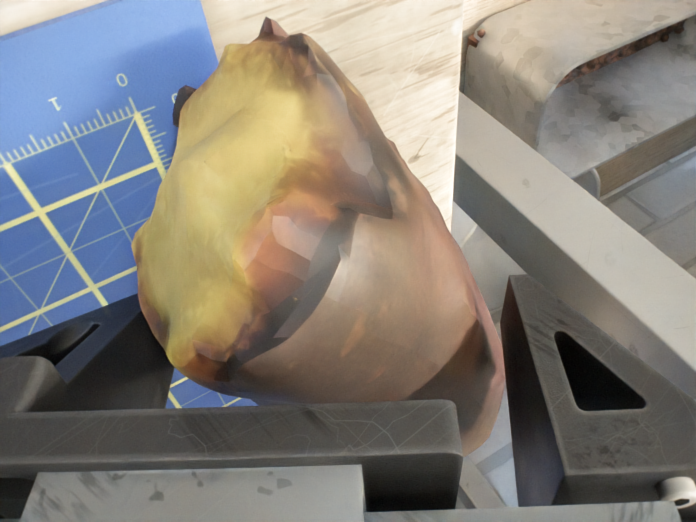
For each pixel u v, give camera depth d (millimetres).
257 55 96
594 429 95
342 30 128
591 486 93
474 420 135
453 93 158
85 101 107
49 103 103
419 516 70
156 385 120
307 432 70
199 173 90
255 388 85
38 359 80
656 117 586
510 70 480
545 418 100
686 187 879
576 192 276
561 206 271
